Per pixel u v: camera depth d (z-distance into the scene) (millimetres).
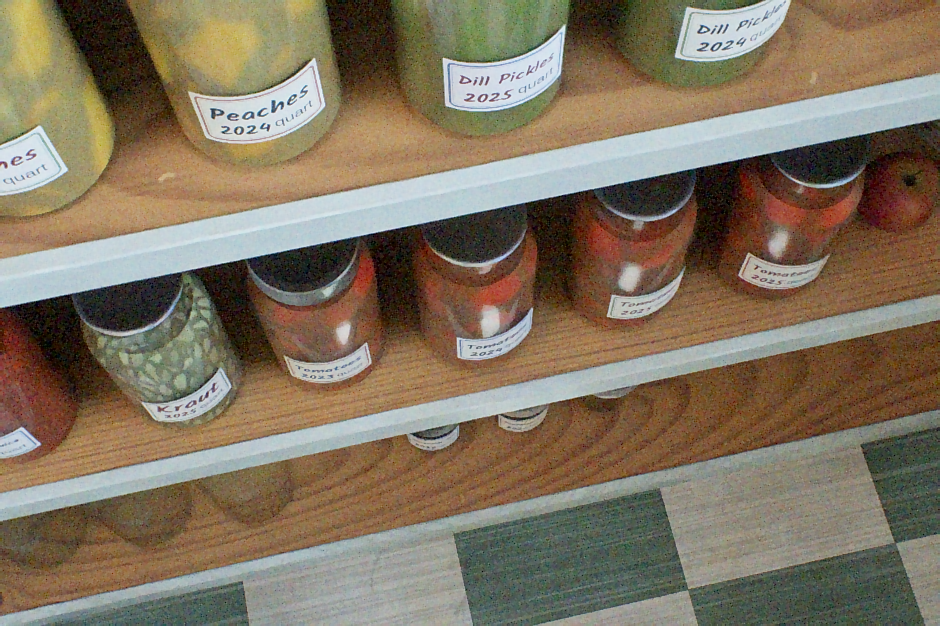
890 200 949
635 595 1344
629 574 1353
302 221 617
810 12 668
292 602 1344
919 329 1351
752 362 1338
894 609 1337
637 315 930
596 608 1339
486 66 572
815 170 825
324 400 945
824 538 1366
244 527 1274
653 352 958
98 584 1253
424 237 808
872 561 1357
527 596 1344
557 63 602
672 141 631
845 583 1348
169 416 894
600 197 818
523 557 1360
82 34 665
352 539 1262
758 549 1362
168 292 795
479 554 1362
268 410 942
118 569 1258
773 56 657
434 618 1336
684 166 654
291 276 798
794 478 1392
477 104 602
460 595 1345
